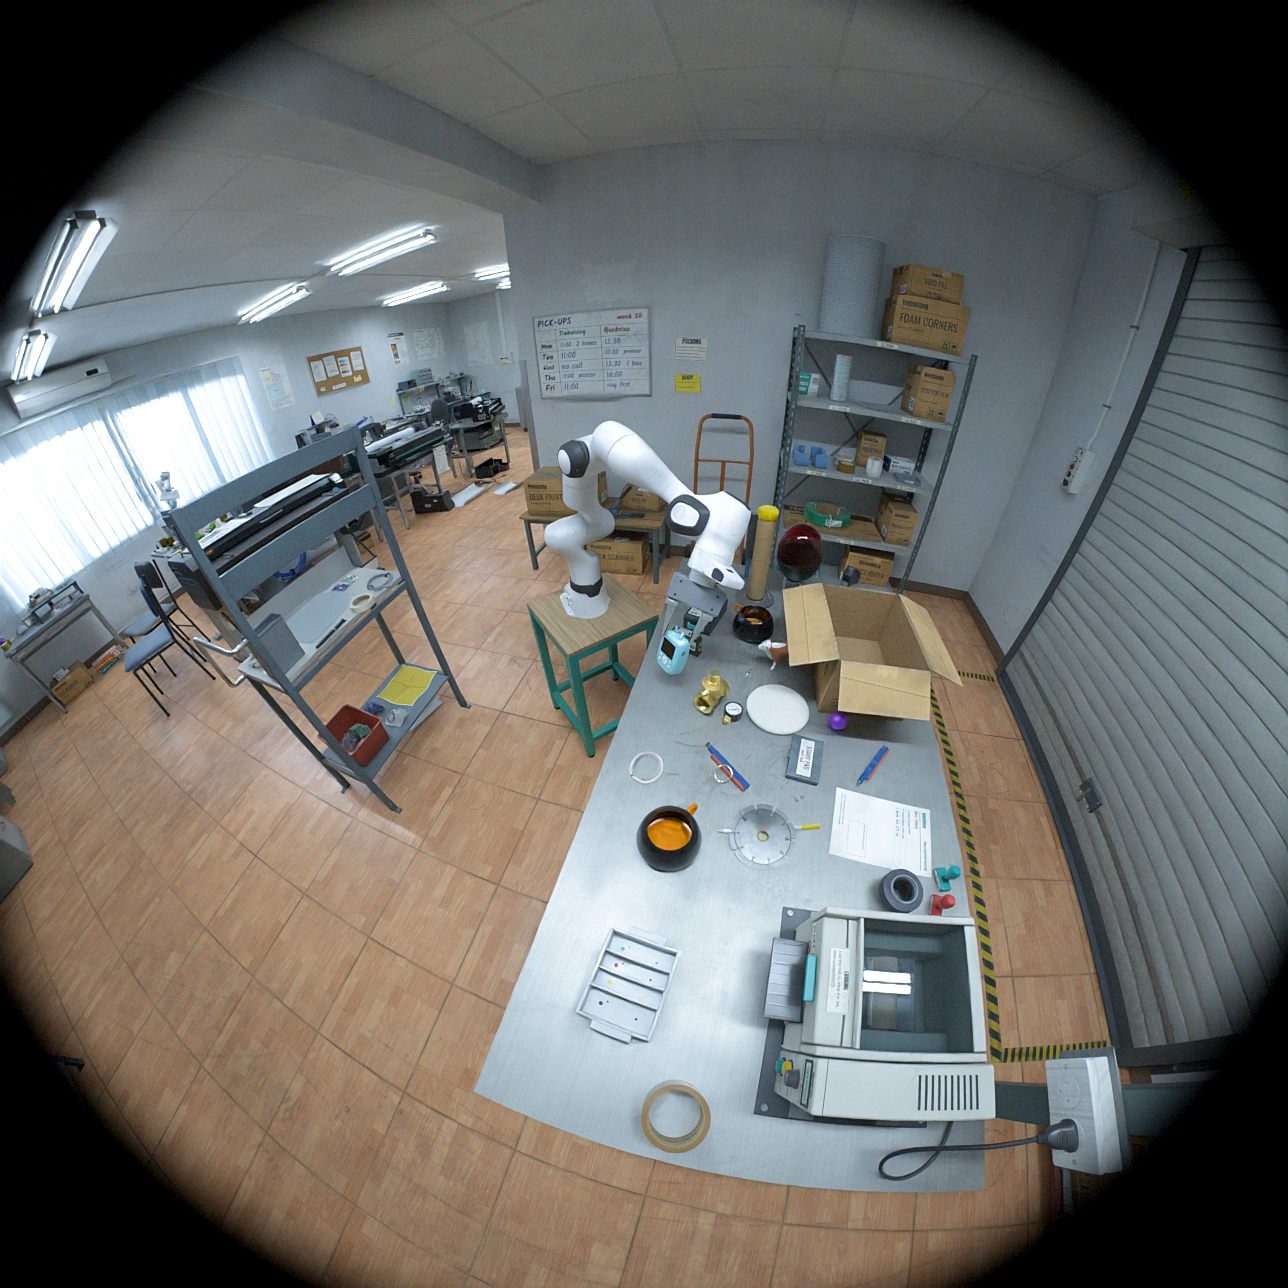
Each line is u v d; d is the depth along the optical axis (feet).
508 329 21.079
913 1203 1.640
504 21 1.704
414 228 7.159
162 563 9.974
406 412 20.469
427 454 12.645
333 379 15.241
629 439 2.986
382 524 4.455
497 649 7.871
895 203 4.308
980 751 5.521
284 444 13.924
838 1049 1.053
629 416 8.401
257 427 12.323
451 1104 2.583
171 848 4.216
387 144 2.704
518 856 4.788
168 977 2.842
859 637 3.565
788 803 2.424
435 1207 1.801
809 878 2.045
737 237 5.489
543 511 9.061
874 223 4.654
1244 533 1.958
